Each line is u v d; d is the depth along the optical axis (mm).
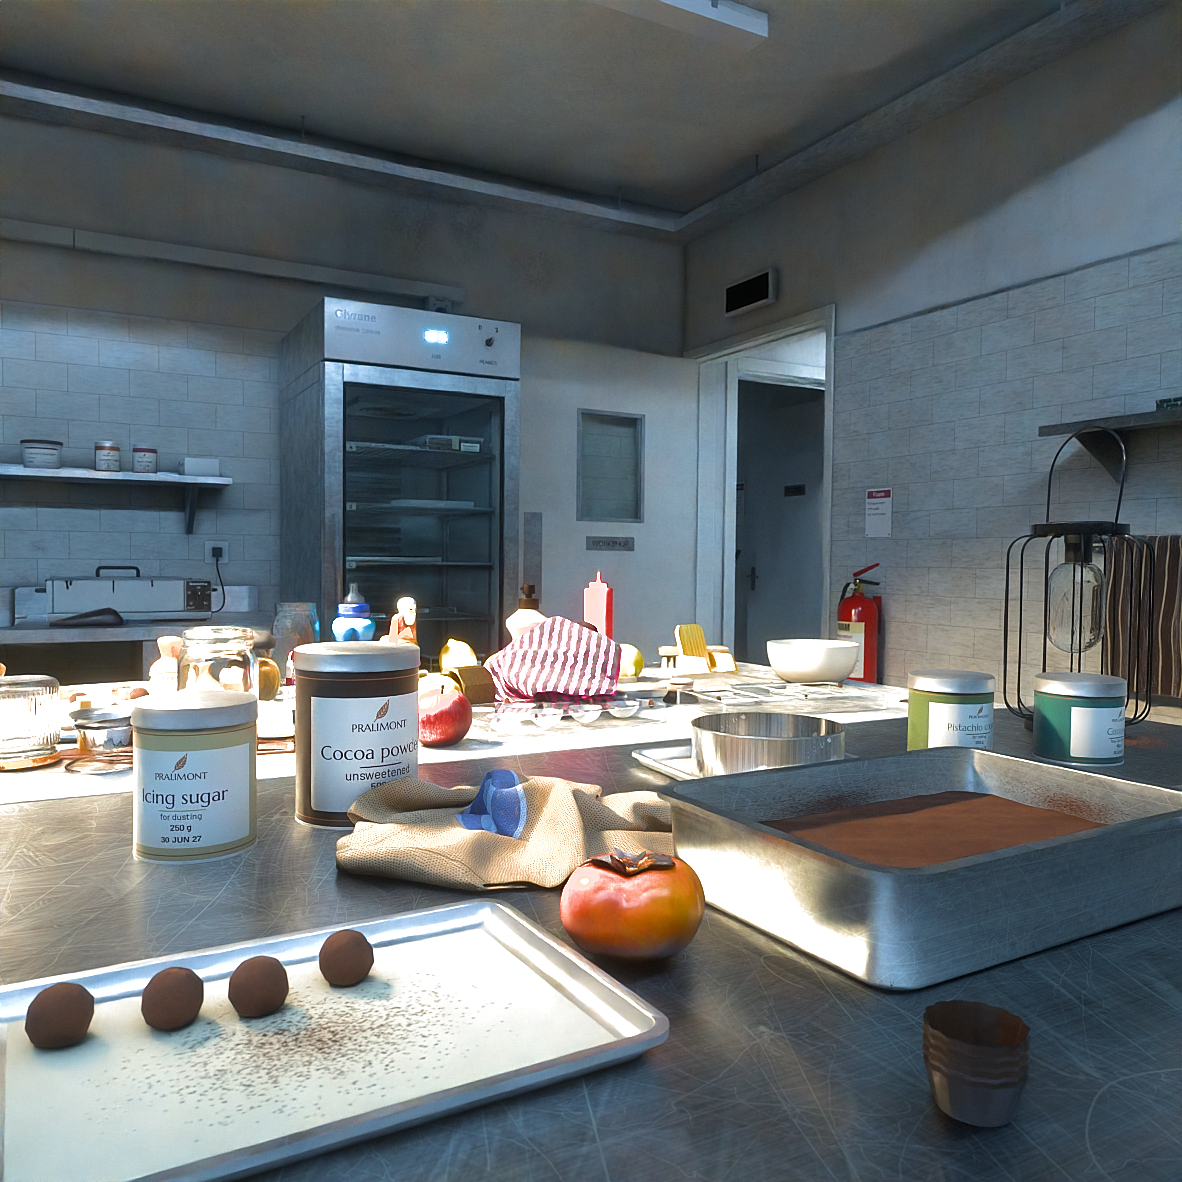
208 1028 428
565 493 4279
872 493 3614
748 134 3811
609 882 500
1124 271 2752
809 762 892
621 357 4403
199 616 3159
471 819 738
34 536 3431
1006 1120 367
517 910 548
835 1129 363
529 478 4187
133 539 3583
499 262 4244
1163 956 527
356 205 3938
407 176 3815
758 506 6197
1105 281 2803
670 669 1898
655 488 4522
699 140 3870
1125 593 2660
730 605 4885
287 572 3671
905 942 471
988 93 3091
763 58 3235
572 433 4287
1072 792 698
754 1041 429
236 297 3731
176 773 666
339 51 3216
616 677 1375
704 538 4736
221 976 482
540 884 622
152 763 668
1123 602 2666
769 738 886
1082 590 1147
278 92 3504
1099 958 523
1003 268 3113
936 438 3350
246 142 3525
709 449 4732
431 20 3026
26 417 3407
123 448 3556
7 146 3357
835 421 3789
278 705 1167
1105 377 2805
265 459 3797
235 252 3723
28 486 3417
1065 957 524
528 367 4166
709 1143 354
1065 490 2920
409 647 794
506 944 527
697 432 4695
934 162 3356
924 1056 382
